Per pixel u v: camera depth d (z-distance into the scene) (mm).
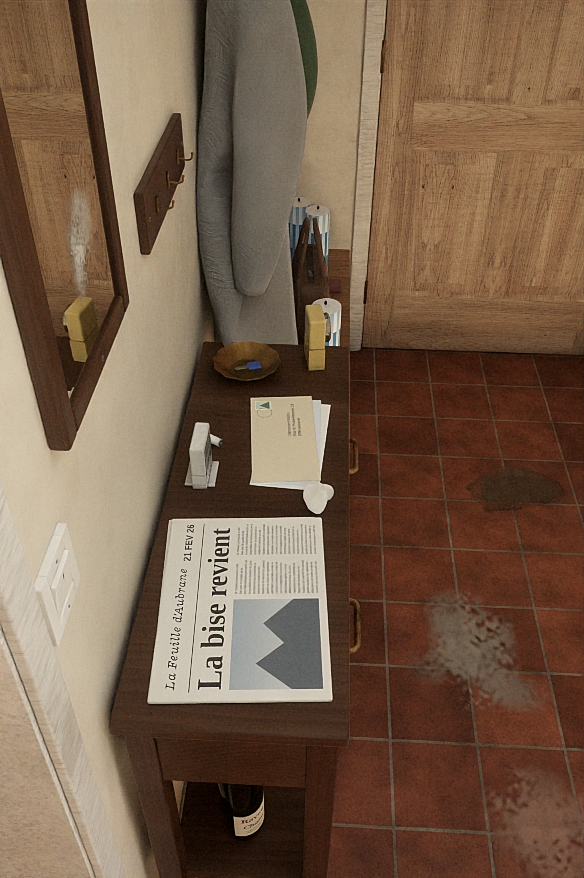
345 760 1823
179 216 1407
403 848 1677
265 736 990
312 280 2141
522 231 2748
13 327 681
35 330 689
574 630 2099
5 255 644
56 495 809
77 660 903
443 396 2858
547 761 1825
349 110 2504
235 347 1595
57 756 816
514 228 2732
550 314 2941
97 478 955
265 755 1048
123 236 1031
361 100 2470
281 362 1590
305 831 1183
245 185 1527
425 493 2483
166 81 1256
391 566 2259
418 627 2102
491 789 1775
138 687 1036
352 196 2685
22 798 867
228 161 1567
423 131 2537
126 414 1084
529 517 2408
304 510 1281
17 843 944
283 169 1563
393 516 2407
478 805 1747
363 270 2849
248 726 996
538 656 2037
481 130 2526
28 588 701
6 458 677
